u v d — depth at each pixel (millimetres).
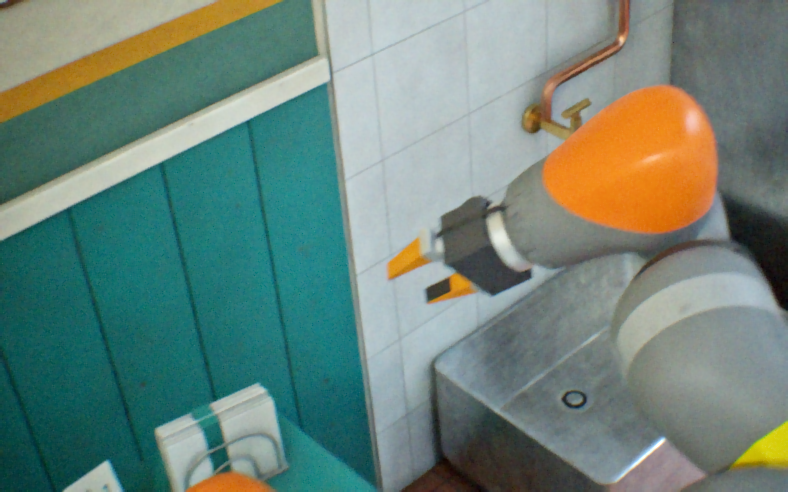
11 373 1577
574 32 2211
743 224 2526
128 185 1606
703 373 860
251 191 1775
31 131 1476
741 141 2433
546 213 1067
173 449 1395
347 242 1990
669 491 2198
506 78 2119
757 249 2525
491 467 2264
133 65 1551
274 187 1805
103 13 1489
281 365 1970
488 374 2420
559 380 2554
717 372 858
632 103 1043
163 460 1531
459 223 1130
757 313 885
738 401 853
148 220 1654
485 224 1114
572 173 1051
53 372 1630
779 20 2231
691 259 921
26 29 1418
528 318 2446
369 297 2080
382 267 2074
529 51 2136
